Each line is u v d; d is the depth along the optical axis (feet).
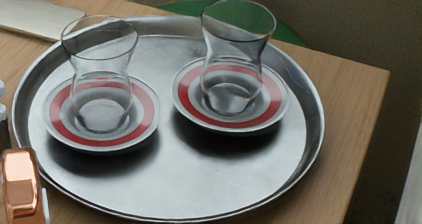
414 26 3.059
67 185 1.787
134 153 1.859
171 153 1.847
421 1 2.970
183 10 3.388
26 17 2.391
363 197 3.811
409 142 3.431
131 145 1.797
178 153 1.844
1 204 1.766
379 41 3.206
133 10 2.420
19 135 1.873
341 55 3.371
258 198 1.696
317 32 3.373
